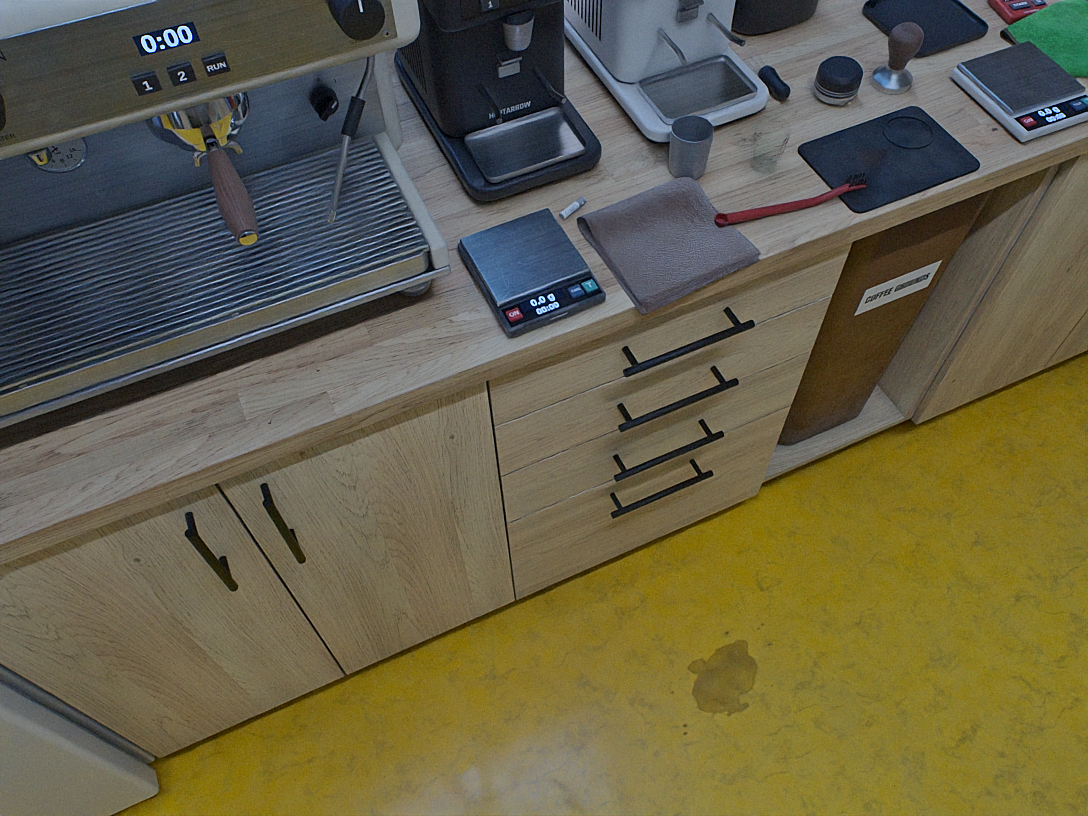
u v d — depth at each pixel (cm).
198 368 107.7
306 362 107.8
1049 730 170.8
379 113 110.4
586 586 188.6
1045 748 169.0
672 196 119.7
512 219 120.5
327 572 134.9
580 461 142.2
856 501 198.4
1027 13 140.4
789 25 141.6
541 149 122.5
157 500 101.0
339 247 101.3
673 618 184.3
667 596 187.0
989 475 201.3
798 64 137.5
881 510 197.0
